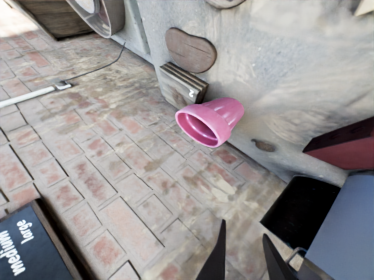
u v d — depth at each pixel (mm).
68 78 512
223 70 183
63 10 561
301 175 259
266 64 137
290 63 121
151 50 272
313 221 183
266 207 329
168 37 192
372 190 129
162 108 468
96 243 270
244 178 363
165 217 302
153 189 332
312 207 197
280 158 267
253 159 397
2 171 323
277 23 105
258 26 115
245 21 119
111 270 252
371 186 133
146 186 332
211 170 367
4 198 295
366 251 97
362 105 110
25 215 272
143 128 421
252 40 128
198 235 291
